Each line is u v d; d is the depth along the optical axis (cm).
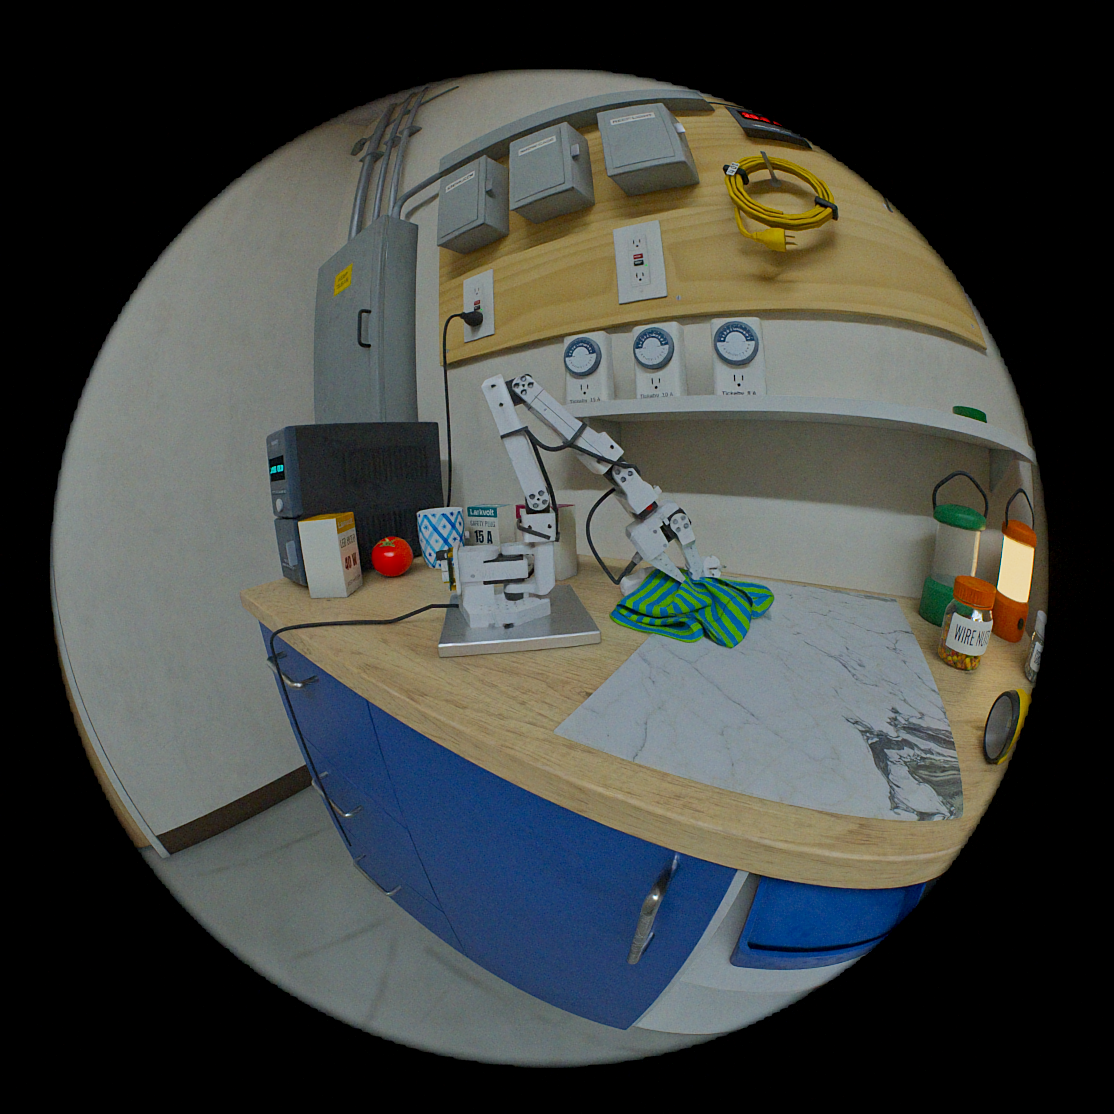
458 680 34.5
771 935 34.0
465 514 93.2
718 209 44.7
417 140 72.4
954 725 19.3
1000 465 28.6
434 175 66.8
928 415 30.8
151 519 75.8
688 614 43.8
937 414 30.0
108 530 63.1
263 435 102.1
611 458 40.8
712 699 29.3
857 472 47.5
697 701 29.2
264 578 109.1
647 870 24.6
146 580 75.9
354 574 60.1
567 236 60.1
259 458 102.5
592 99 39.3
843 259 37.0
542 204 54.8
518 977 50.1
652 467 65.9
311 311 104.6
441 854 44.3
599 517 73.9
